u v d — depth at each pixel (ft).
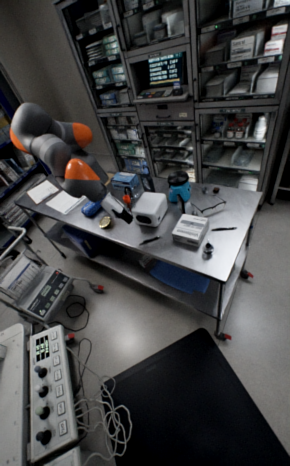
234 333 4.810
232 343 4.687
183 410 4.105
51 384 2.693
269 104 4.730
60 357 2.929
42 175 9.957
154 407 4.251
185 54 5.511
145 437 3.985
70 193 3.010
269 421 3.738
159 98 5.982
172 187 3.896
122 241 3.732
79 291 6.736
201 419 3.953
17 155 8.997
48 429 2.371
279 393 3.947
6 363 3.030
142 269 4.982
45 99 12.128
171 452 3.764
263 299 5.142
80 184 2.942
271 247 6.034
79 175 2.903
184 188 3.880
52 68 10.998
